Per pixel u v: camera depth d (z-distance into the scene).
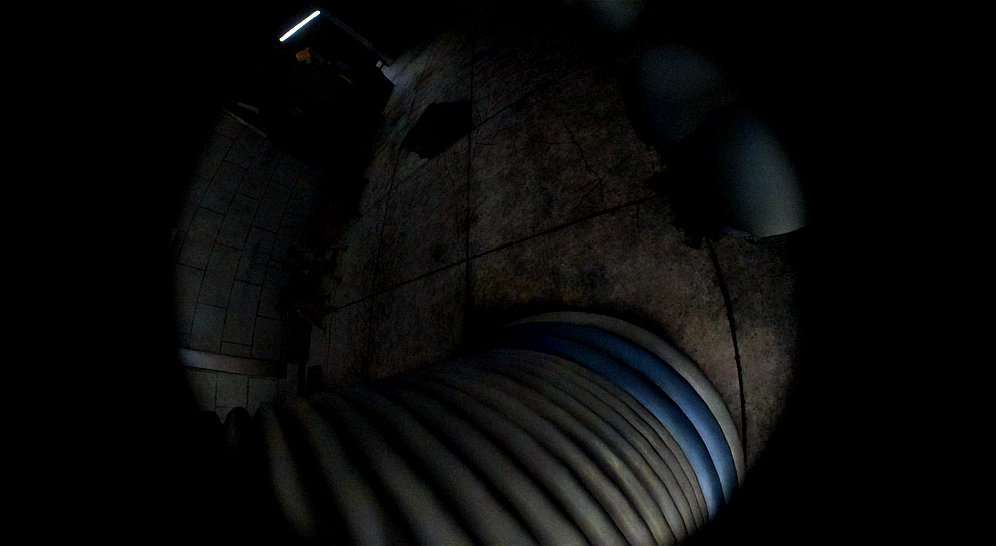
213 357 1.047
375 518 0.060
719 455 0.167
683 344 0.360
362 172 1.829
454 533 0.064
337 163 1.783
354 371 1.048
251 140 1.434
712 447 0.174
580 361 0.247
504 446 0.123
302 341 1.616
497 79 0.955
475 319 0.669
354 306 1.201
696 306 0.361
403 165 1.281
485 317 0.649
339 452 0.084
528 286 0.593
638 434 0.152
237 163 1.339
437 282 0.809
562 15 0.820
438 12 2.650
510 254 0.652
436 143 1.114
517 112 0.796
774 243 0.285
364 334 1.056
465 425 0.124
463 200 0.839
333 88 2.167
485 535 0.071
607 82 0.586
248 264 1.378
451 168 0.949
